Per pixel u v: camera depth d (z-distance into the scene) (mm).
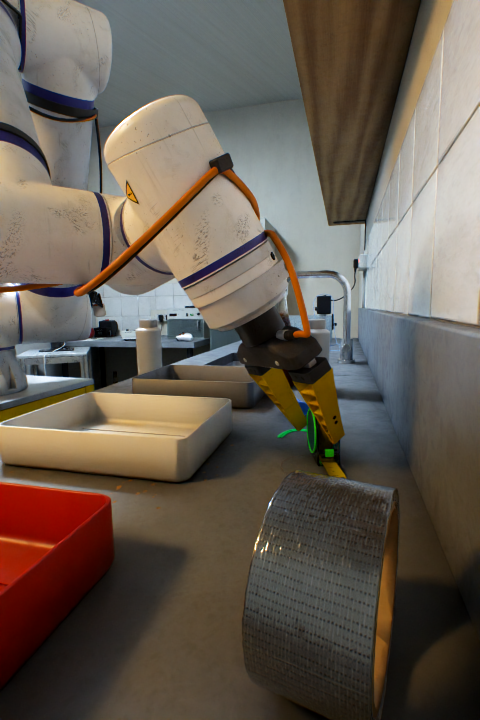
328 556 147
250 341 398
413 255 513
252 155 2717
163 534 304
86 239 387
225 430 512
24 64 691
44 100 728
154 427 567
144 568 265
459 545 238
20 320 961
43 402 982
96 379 3219
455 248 318
